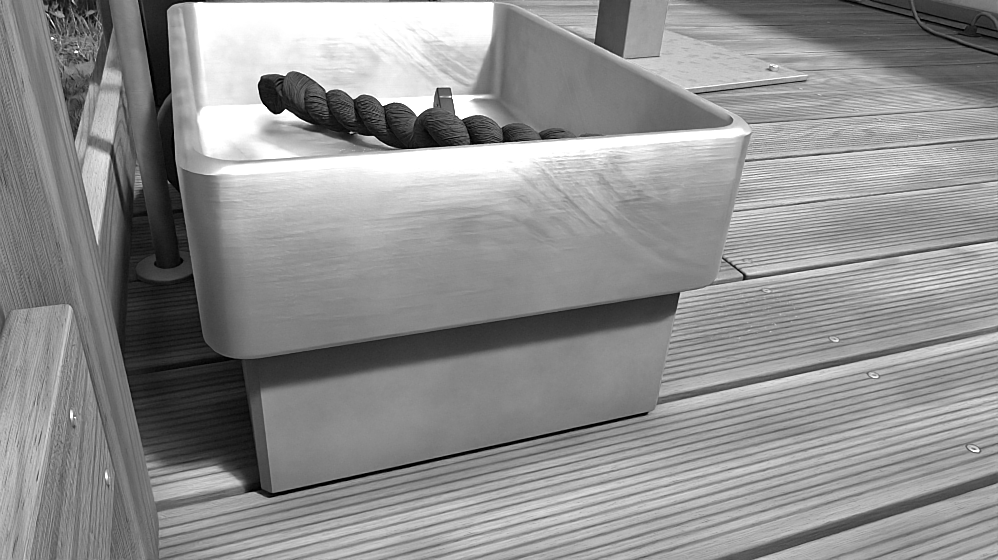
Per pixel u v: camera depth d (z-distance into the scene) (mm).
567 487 503
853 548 473
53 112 296
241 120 701
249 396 454
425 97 786
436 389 481
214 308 384
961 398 619
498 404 507
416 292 416
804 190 1003
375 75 757
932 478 534
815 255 832
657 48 1569
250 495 480
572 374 519
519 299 444
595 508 489
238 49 699
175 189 876
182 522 458
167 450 508
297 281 386
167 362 593
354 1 791
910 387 628
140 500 388
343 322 408
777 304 732
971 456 557
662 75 1443
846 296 755
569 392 526
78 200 326
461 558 448
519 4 2093
